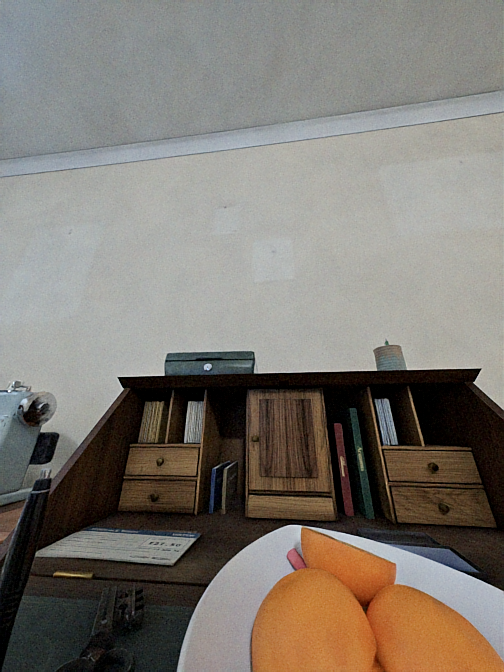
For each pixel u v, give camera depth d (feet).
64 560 1.063
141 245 3.731
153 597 0.822
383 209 3.447
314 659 0.371
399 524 1.493
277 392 1.868
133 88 3.829
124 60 3.551
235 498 2.062
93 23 3.245
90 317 3.293
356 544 0.733
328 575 0.487
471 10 3.149
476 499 1.498
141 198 4.187
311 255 3.274
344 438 2.072
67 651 0.625
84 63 3.585
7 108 4.087
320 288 3.051
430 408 2.020
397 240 3.205
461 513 1.479
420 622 0.413
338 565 0.541
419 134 3.991
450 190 3.438
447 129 3.956
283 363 2.718
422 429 2.147
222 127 4.295
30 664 0.593
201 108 4.051
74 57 3.532
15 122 4.265
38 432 2.074
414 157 3.791
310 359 2.700
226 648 0.453
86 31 3.308
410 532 1.307
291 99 3.940
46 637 0.668
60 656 0.612
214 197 3.977
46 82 3.782
